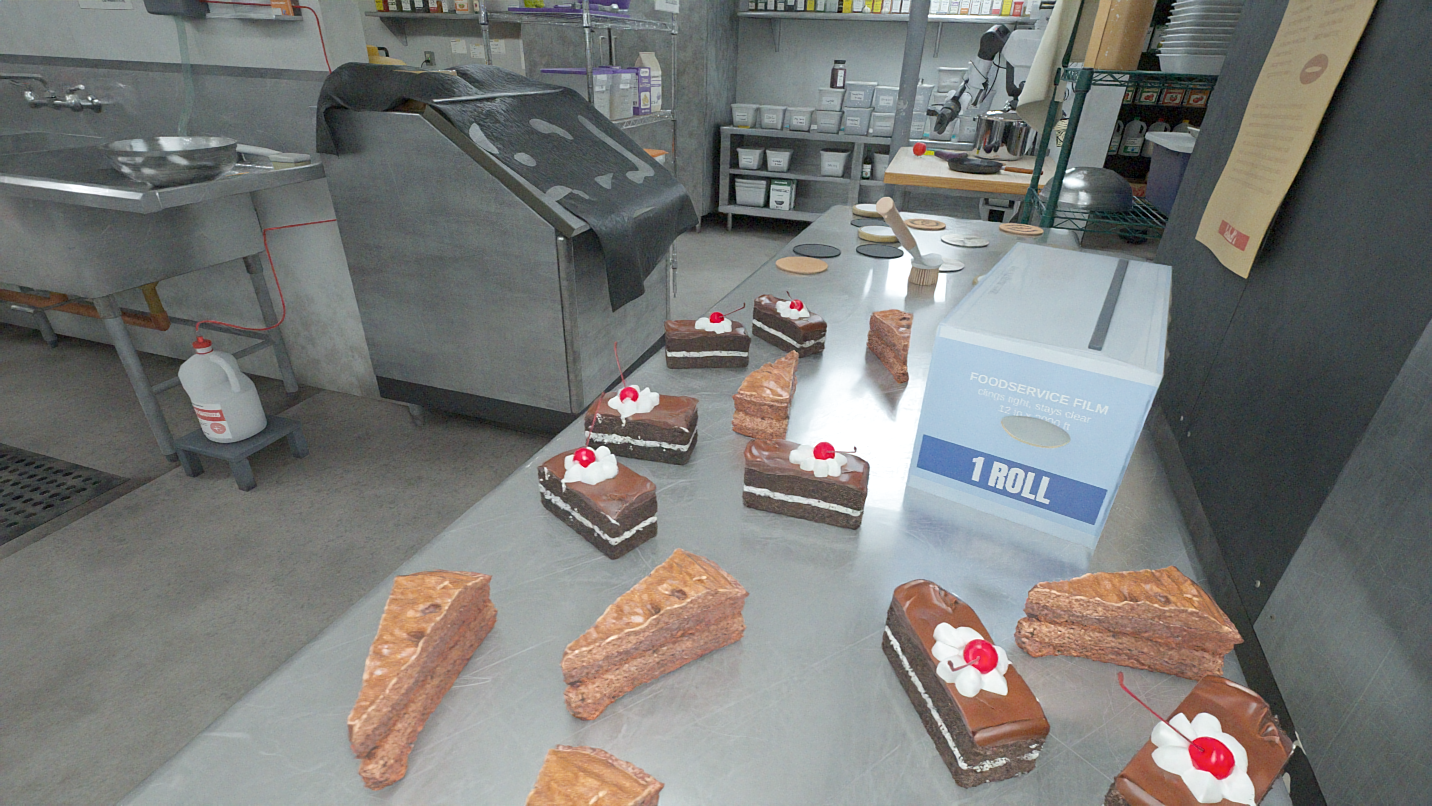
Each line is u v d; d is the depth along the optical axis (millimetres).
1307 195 675
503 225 1872
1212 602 433
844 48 4852
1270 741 350
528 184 1824
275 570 1759
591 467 540
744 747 391
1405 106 542
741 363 852
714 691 424
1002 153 3056
